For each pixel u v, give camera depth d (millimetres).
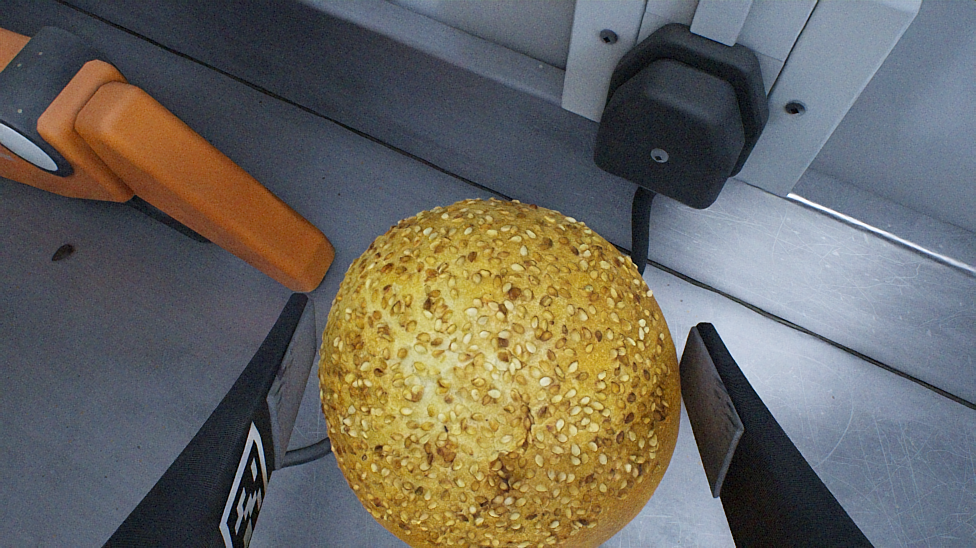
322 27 321
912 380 323
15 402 329
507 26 295
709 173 207
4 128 279
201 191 294
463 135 339
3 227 370
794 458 105
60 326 345
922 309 279
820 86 196
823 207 261
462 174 372
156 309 348
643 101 196
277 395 113
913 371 318
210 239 327
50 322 346
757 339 334
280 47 354
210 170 297
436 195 371
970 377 300
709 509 302
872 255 267
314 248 329
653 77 197
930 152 243
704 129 193
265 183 377
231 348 338
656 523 300
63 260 361
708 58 195
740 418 115
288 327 126
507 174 349
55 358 338
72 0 428
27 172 337
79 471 315
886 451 310
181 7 369
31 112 277
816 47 186
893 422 315
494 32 302
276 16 332
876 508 300
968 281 253
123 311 348
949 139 235
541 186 343
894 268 267
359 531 301
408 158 382
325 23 317
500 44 307
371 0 310
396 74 323
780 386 324
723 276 330
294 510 306
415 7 314
